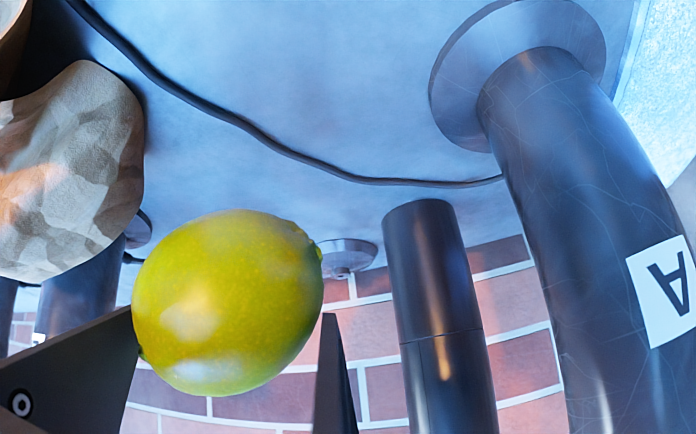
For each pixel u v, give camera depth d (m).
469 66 0.115
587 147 0.078
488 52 0.107
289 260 0.087
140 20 0.088
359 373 0.333
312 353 0.361
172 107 0.129
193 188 0.185
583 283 0.072
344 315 0.372
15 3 0.054
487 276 0.337
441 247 0.203
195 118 0.137
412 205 0.221
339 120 0.150
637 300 0.056
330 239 0.267
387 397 0.310
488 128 0.122
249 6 0.094
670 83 0.115
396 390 0.311
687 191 0.236
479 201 0.234
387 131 0.160
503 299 0.319
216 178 0.180
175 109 0.130
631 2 0.082
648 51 0.099
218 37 0.103
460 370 0.163
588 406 0.061
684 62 0.099
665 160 0.191
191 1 0.088
